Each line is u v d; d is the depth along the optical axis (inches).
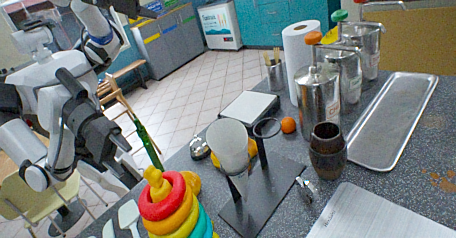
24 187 56.03
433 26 52.11
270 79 37.73
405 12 55.14
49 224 88.51
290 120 28.40
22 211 57.72
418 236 15.37
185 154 32.51
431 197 17.71
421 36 54.66
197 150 29.86
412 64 58.63
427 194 17.97
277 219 20.37
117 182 40.86
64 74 24.25
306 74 24.28
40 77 31.71
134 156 107.60
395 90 28.62
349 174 21.57
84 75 36.78
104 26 29.94
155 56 178.23
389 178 20.00
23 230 90.82
